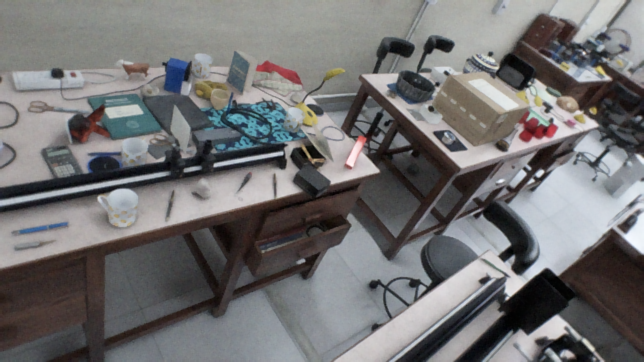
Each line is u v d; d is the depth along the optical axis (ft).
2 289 3.548
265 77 6.896
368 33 11.357
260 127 5.948
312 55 10.710
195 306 6.223
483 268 5.439
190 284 6.983
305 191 5.299
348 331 7.406
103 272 4.199
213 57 8.986
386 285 7.940
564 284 4.142
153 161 4.747
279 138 5.921
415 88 8.196
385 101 8.193
